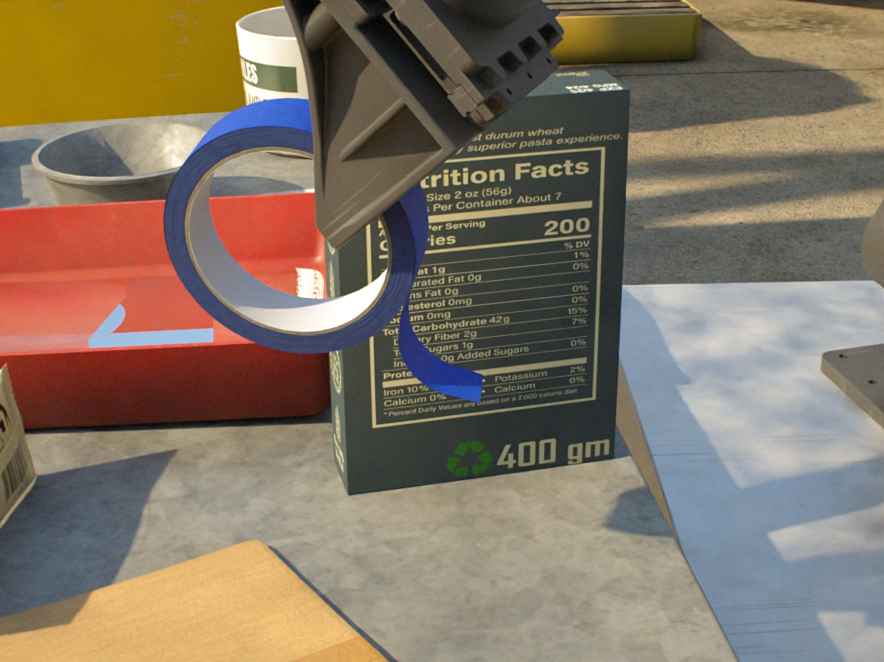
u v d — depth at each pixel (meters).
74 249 0.945
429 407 0.707
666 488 0.848
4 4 1.745
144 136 1.098
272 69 1.147
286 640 0.603
